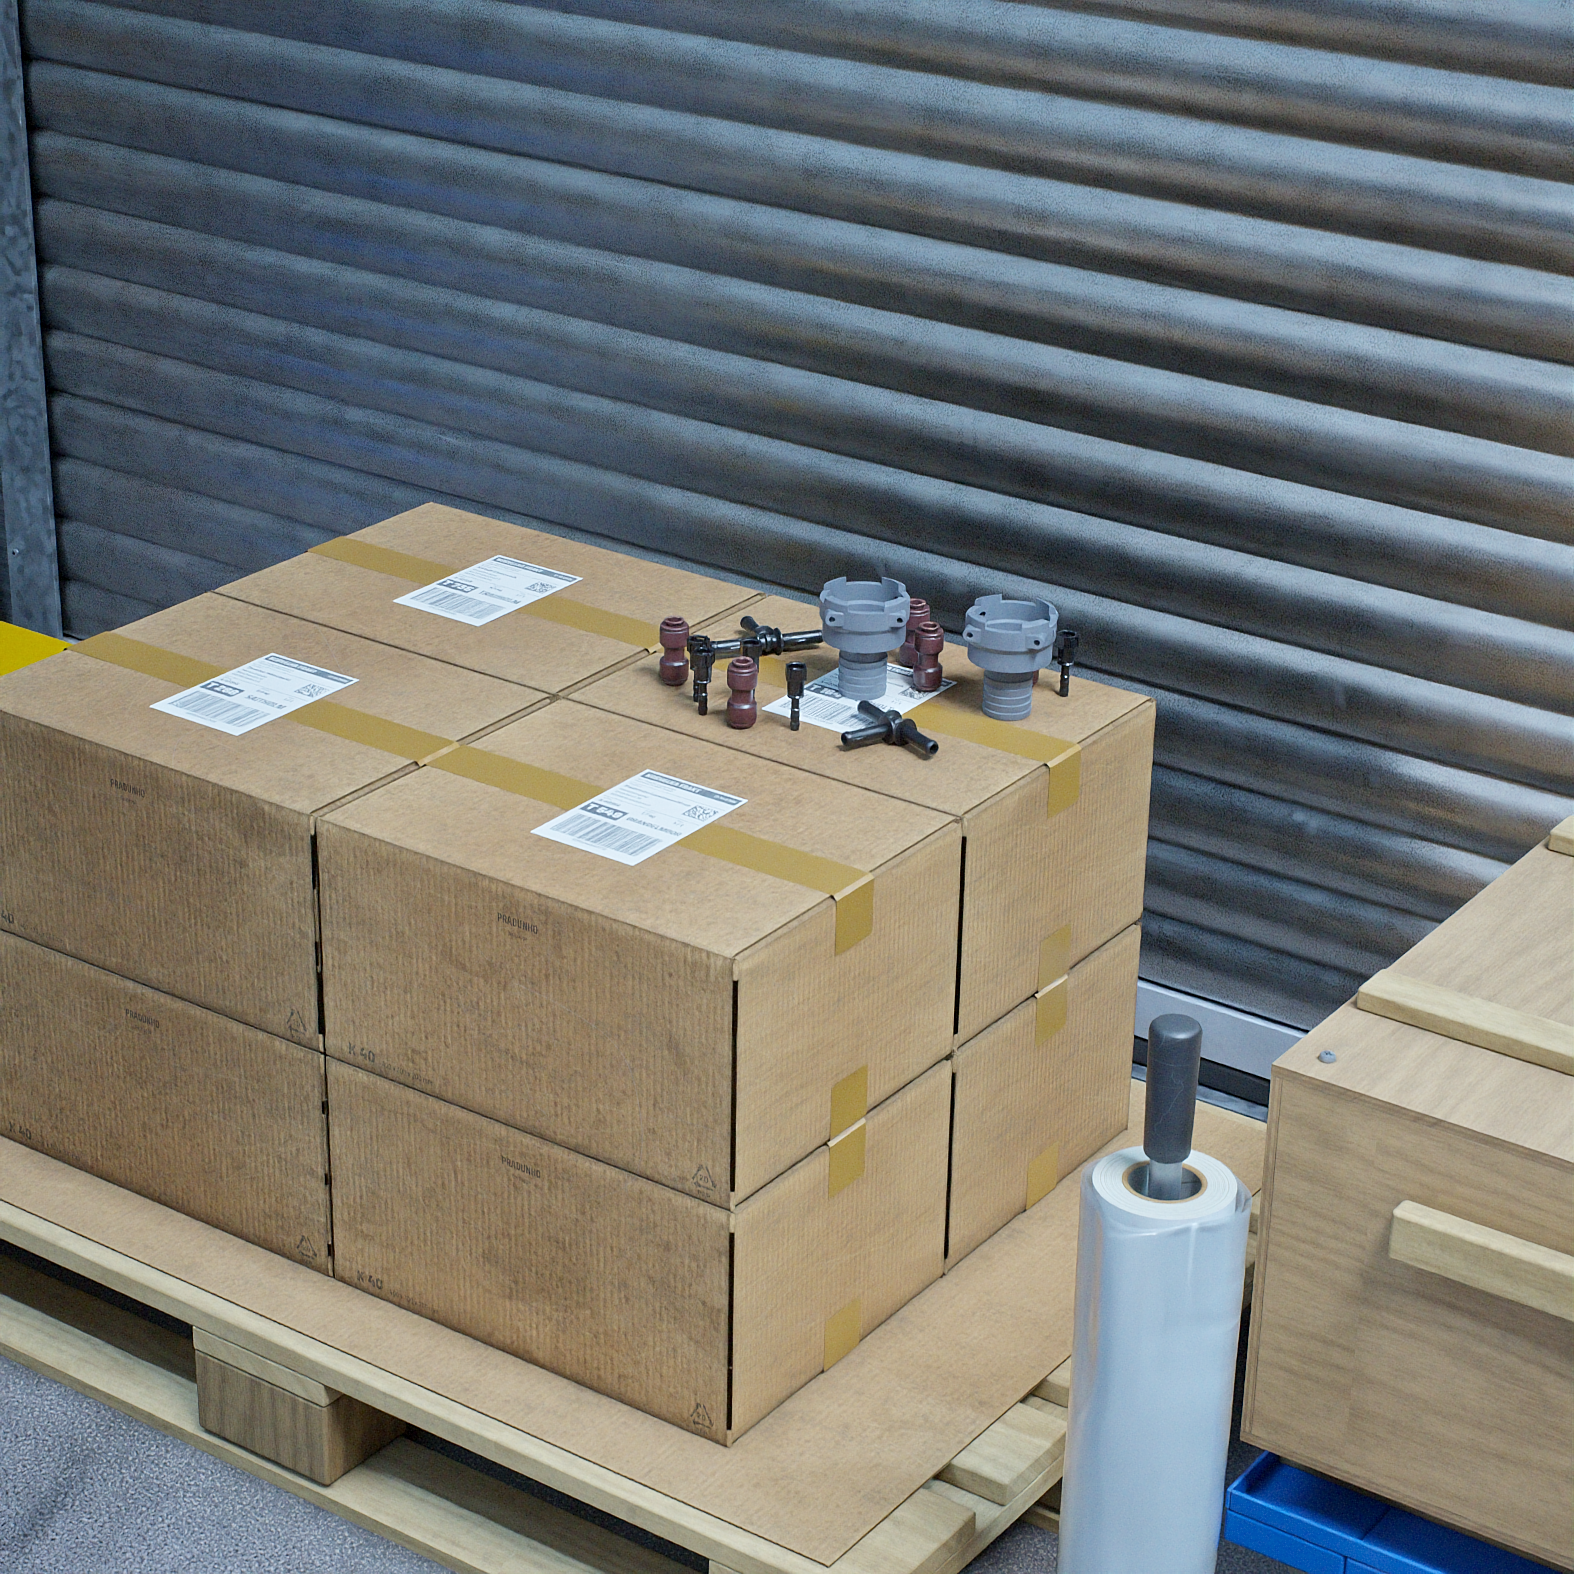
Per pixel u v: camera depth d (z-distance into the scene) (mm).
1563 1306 2347
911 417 3441
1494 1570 2538
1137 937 3044
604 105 3540
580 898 2582
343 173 3773
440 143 3690
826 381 3494
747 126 3450
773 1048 2572
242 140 3843
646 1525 2613
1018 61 3236
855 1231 2750
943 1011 2780
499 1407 2717
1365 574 3203
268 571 3192
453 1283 2793
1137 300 3247
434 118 3672
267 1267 2895
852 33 3332
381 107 3710
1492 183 3004
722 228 3499
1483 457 3094
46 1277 3104
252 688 2936
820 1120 2658
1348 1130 2429
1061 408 3335
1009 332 3348
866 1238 2768
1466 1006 2494
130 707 2895
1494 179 3005
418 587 3162
